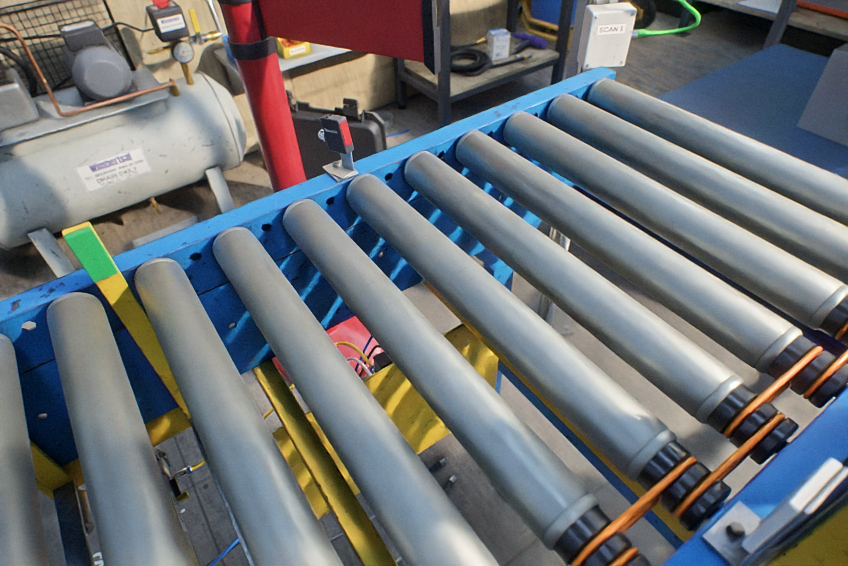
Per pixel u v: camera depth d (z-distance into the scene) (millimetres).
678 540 862
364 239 723
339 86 2378
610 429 399
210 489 1256
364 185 630
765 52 2291
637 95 758
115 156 1628
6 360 483
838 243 529
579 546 342
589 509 355
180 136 1706
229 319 668
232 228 583
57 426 613
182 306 502
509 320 472
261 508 361
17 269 1853
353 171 654
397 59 2383
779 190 630
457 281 514
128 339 600
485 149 678
